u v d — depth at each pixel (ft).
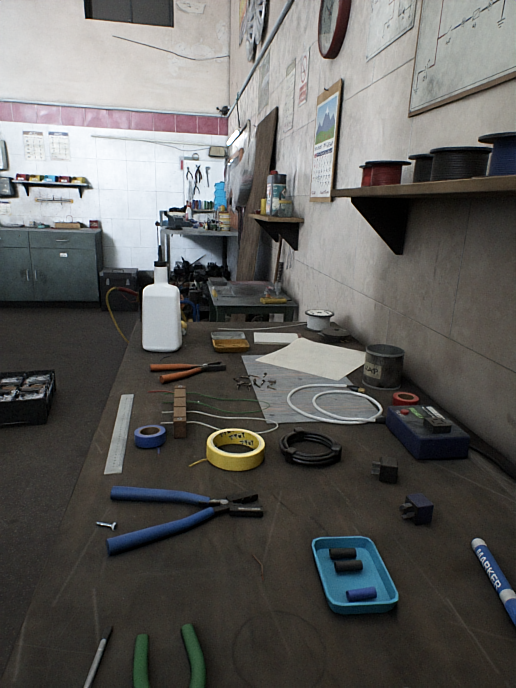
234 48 16.537
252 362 4.074
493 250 2.828
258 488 2.292
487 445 2.798
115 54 17.456
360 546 1.894
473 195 2.514
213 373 3.802
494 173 2.134
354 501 2.220
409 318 3.878
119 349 13.616
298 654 1.464
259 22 10.361
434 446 2.570
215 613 1.596
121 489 2.152
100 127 18.006
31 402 8.832
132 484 2.291
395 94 4.105
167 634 1.515
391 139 4.184
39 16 16.818
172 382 3.585
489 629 1.580
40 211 18.517
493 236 2.828
